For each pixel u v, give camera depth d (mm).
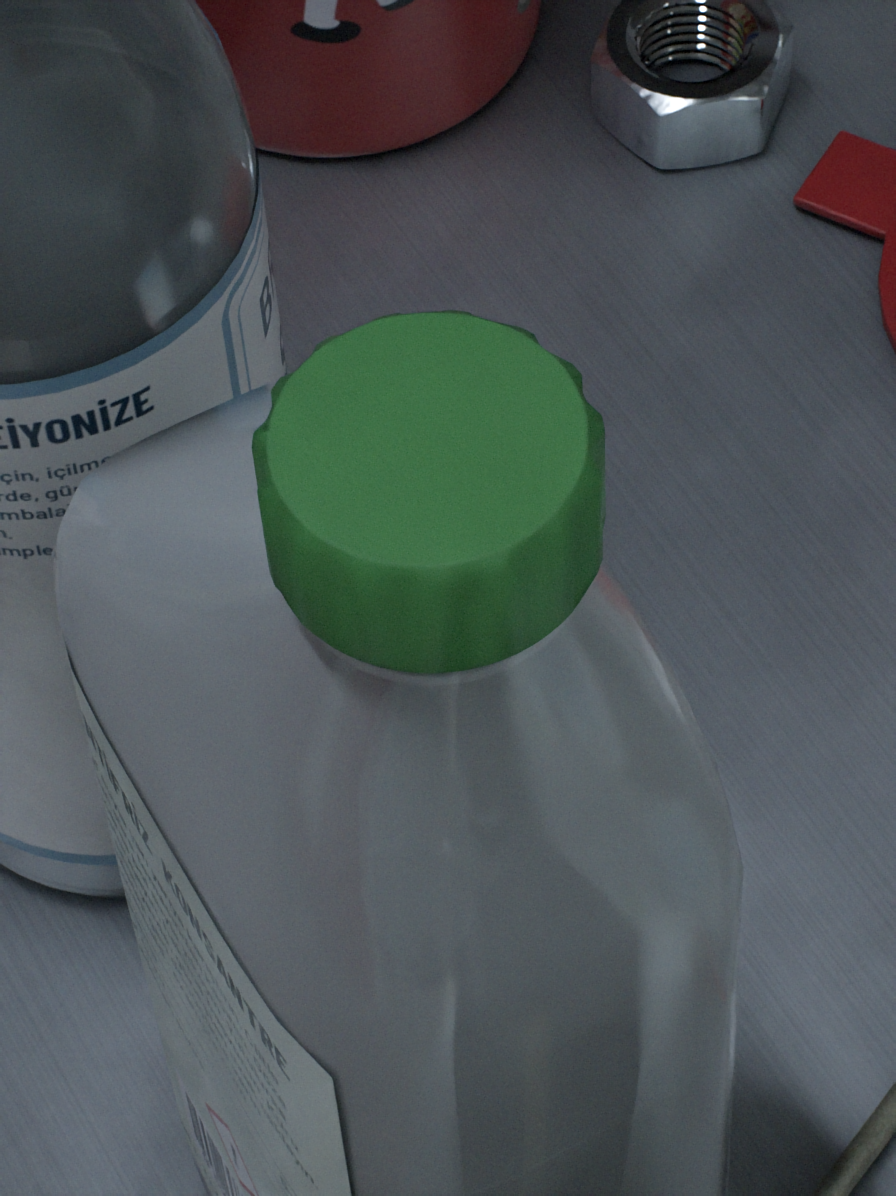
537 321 757
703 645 705
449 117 784
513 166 784
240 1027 492
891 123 786
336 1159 481
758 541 720
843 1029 653
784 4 809
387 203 779
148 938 545
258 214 560
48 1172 644
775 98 779
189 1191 640
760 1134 641
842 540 719
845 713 694
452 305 761
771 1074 648
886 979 659
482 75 782
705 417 740
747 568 716
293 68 761
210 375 560
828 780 685
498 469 395
